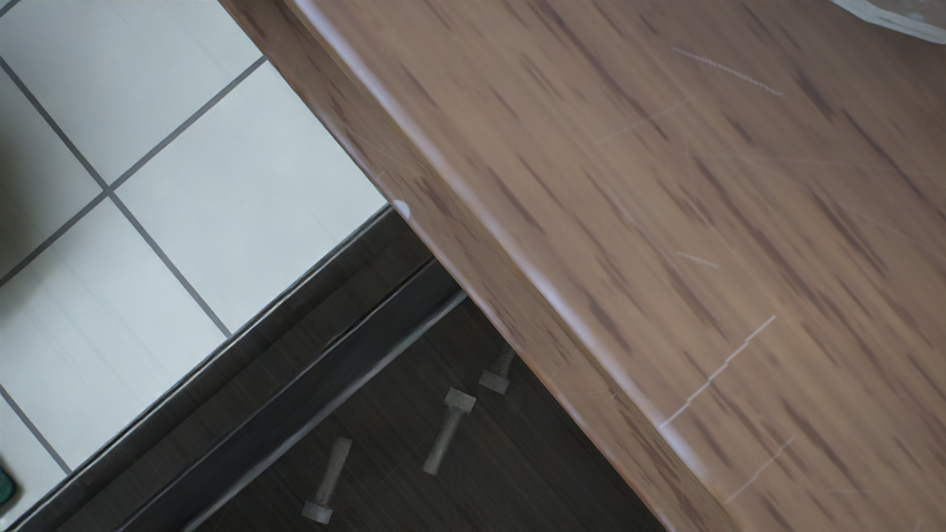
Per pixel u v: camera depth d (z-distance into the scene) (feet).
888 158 0.875
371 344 4.129
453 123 0.876
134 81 3.850
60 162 3.842
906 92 0.876
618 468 1.917
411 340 4.377
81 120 3.847
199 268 3.831
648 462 1.914
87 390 3.819
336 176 3.840
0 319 3.827
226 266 3.831
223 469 4.096
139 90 3.849
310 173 3.840
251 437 4.010
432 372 4.375
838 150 0.875
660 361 0.870
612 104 0.876
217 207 3.837
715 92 0.877
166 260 3.832
